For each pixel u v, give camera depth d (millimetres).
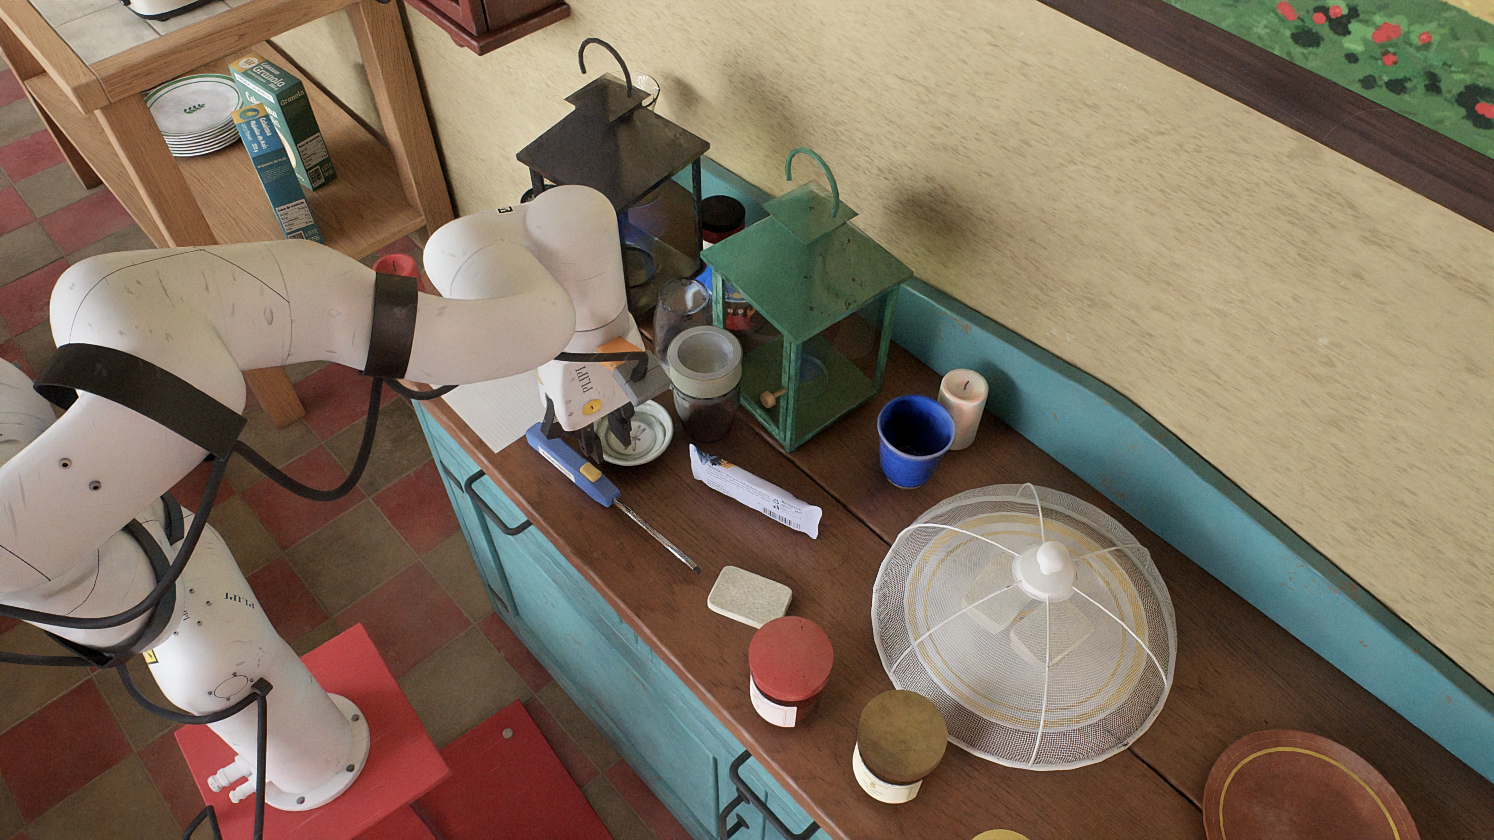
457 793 1776
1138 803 925
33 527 562
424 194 2170
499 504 1363
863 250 1018
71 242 2644
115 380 555
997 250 1082
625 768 1822
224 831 1022
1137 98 858
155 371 564
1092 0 808
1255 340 901
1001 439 1180
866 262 1020
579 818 1753
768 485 1070
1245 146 808
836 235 1003
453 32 1413
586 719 1876
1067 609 1015
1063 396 1093
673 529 1099
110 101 1603
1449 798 930
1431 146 681
